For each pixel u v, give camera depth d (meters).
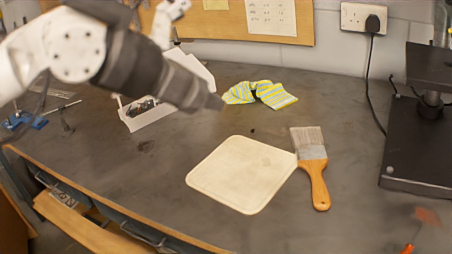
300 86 1.039
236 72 1.179
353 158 0.733
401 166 0.637
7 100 0.303
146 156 0.844
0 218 1.314
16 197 2.052
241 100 1.001
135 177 0.779
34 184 2.034
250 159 0.779
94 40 0.309
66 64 0.301
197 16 1.193
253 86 1.062
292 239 0.579
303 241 0.571
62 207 1.721
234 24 1.142
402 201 0.600
